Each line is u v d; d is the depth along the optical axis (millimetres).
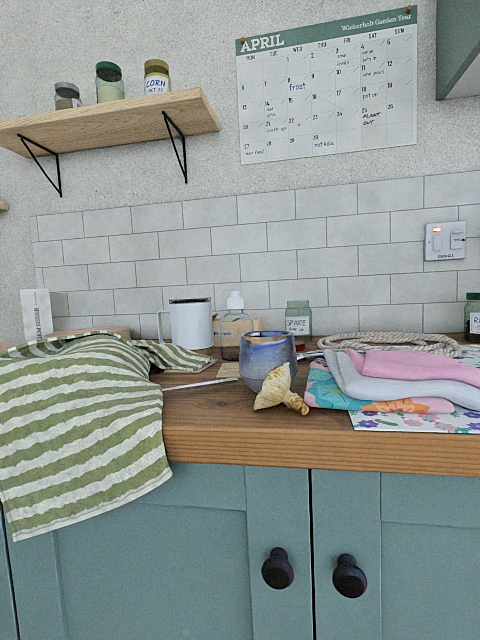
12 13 957
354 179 841
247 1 841
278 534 382
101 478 353
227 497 389
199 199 912
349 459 319
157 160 928
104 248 979
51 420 370
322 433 322
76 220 985
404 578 369
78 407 378
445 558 359
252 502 384
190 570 418
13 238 1037
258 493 381
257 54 848
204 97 746
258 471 378
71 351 469
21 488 376
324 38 816
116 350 464
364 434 315
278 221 880
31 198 1011
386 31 791
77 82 944
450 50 705
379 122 815
